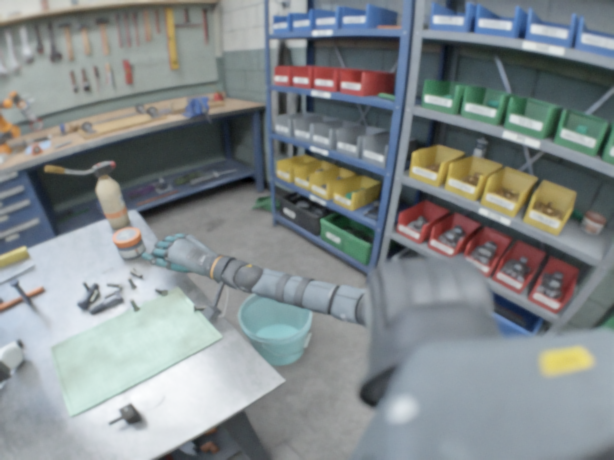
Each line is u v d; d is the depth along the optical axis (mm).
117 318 555
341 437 1057
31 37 1446
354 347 1456
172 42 2139
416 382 115
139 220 891
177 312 582
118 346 497
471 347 128
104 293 618
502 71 1080
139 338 518
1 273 643
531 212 981
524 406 98
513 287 1151
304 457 983
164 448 350
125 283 650
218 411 413
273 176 2135
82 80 1879
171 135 2674
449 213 1628
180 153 2829
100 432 353
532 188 1108
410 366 125
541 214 955
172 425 384
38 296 588
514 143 1202
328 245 1998
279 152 2394
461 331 161
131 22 1874
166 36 2122
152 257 601
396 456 90
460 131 1379
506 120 917
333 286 535
